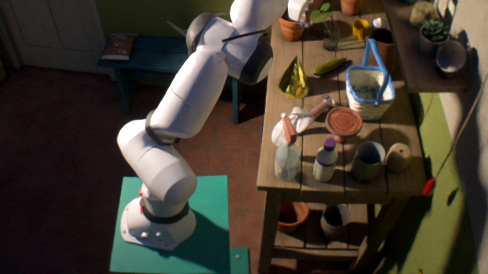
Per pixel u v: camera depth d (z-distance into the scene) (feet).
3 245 6.055
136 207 3.670
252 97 8.650
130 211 3.691
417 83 3.111
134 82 8.806
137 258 3.477
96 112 8.670
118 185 7.099
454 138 3.202
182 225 3.541
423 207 3.648
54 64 9.840
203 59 2.963
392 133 4.186
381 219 4.150
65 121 8.501
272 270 5.495
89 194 6.959
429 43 3.228
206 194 4.035
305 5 4.609
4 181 7.224
